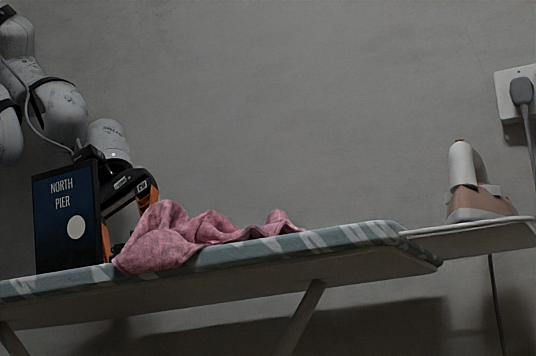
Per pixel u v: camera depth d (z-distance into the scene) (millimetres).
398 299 1720
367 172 1777
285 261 1351
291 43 1869
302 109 1839
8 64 1912
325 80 1833
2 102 1815
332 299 1760
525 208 1674
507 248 1543
